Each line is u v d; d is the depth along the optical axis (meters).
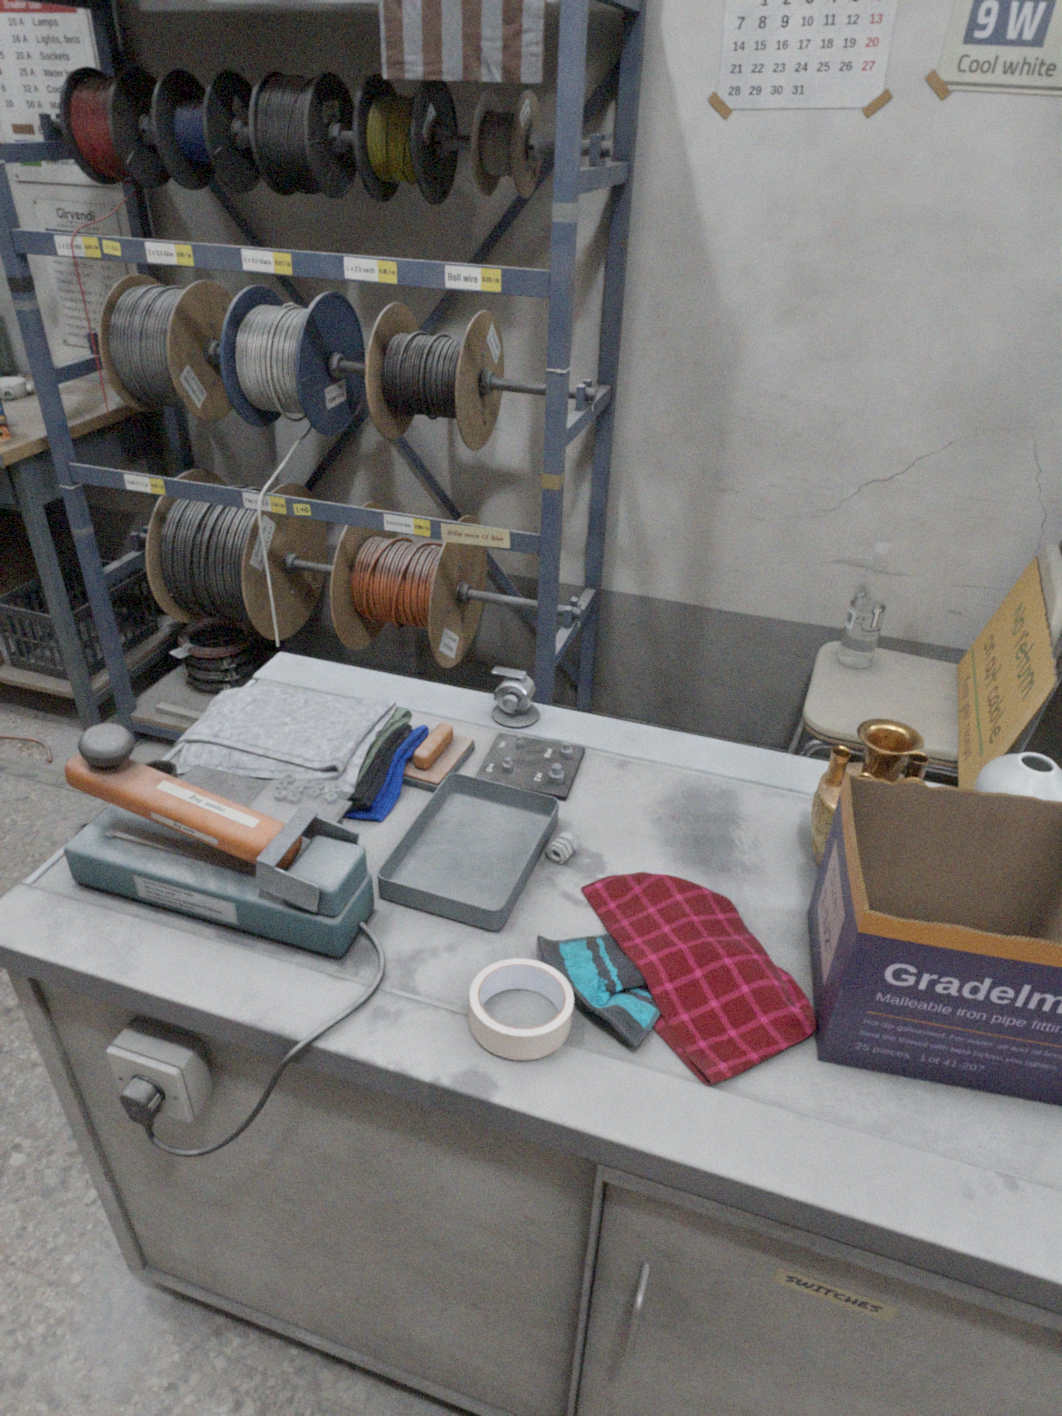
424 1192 0.974
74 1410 1.272
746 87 1.751
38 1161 1.566
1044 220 1.712
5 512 2.755
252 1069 0.956
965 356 1.865
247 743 1.133
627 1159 0.772
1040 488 1.946
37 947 0.921
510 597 2.191
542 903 0.998
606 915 0.981
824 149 1.763
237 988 0.885
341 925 0.898
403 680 1.363
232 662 2.572
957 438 1.947
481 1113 0.806
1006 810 0.878
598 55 1.800
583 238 1.977
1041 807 0.868
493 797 1.134
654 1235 0.848
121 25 2.053
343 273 1.705
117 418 2.354
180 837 0.986
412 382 1.912
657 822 1.116
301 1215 1.094
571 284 1.600
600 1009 0.848
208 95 1.743
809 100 1.730
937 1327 0.783
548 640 1.968
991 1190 0.737
